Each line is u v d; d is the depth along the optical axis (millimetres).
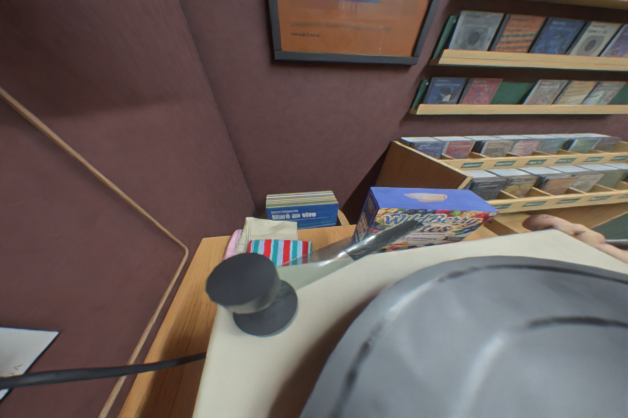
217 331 101
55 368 143
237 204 693
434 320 85
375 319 85
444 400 63
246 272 68
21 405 124
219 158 564
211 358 91
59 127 166
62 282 154
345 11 477
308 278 130
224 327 103
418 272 107
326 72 585
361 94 651
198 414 76
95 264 181
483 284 101
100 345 176
